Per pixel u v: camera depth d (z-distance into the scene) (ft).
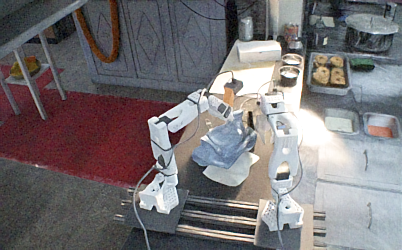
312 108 4.906
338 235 3.173
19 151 9.095
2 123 10.320
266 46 5.117
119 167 8.310
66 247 6.545
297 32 5.476
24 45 15.549
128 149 8.825
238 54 5.175
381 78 5.426
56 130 9.747
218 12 8.765
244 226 2.819
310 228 2.667
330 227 3.258
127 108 10.351
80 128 9.729
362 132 4.389
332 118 4.888
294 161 2.554
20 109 10.867
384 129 4.666
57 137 9.473
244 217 2.922
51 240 6.694
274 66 5.000
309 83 5.154
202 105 2.798
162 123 2.621
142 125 9.603
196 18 9.122
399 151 3.999
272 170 2.602
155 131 2.644
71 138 9.385
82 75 12.388
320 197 3.582
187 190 3.114
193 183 3.292
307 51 6.600
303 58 5.141
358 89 5.212
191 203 3.065
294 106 4.163
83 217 7.148
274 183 2.685
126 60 10.812
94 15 10.067
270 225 2.673
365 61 5.742
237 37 5.928
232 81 2.975
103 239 6.667
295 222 2.634
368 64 5.662
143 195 2.786
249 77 4.792
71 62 13.394
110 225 6.940
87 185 7.910
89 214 7.206
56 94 11.425
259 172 3.335
